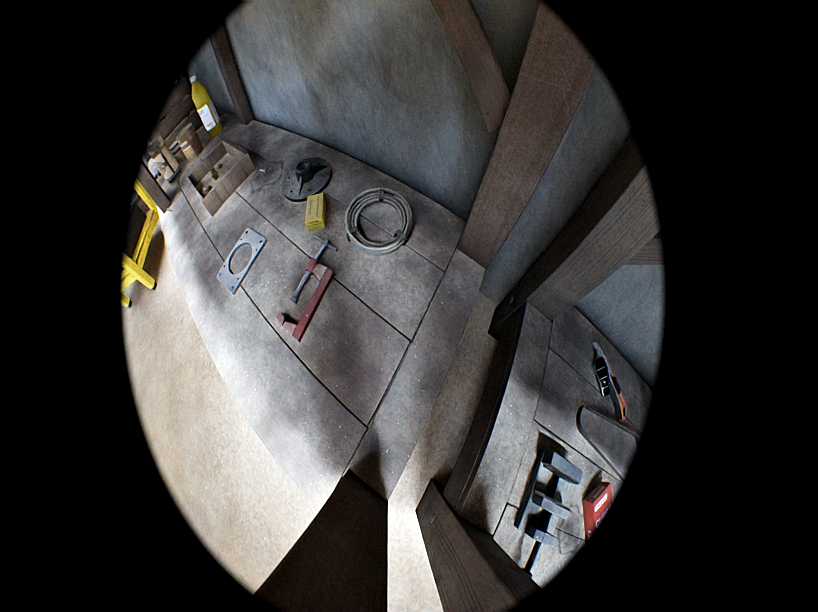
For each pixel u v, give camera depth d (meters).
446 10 0.162
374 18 0.253
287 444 0.269
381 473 0.263
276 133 0.603
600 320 0.349
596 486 0.222
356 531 0.145
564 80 0.129
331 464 0.264
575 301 0.291
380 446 0.278
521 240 0.397
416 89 0.321
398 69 0.309
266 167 0.522
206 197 0.407
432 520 0.286
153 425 0.371
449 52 0.243
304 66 0.397
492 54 0.174
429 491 0.377
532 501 0.223
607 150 0.178
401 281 0.383
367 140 0.478
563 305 0.316
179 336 0.505
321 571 0.081
